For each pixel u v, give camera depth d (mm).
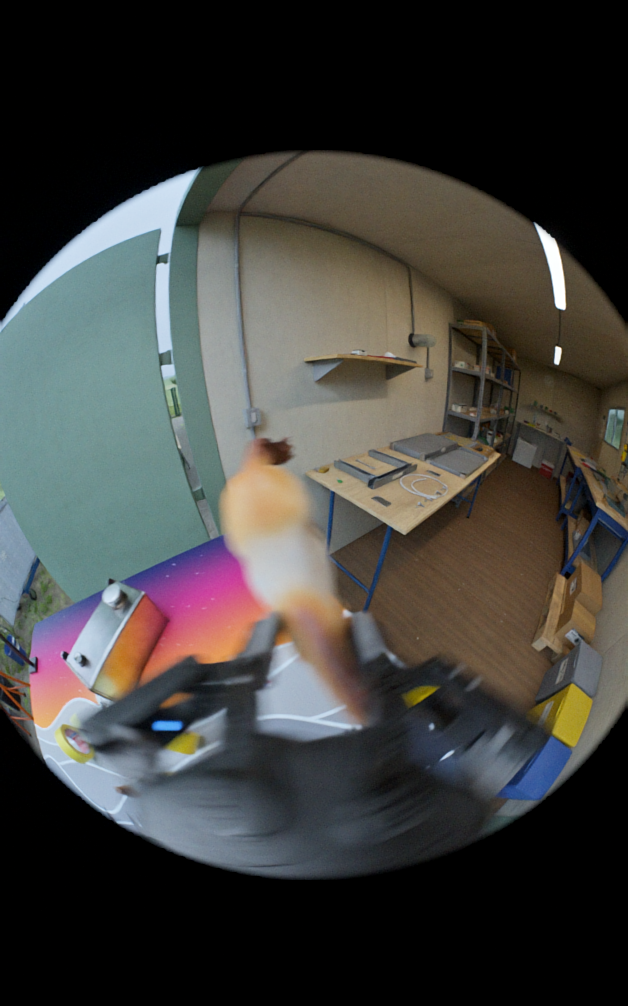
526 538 1751
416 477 1193
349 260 717
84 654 219
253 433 1006
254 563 115
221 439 949
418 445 1507
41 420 392
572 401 1990
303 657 102
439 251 553
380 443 1597
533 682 675
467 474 1167
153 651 362
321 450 1317
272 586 113
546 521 1924
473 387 2193
